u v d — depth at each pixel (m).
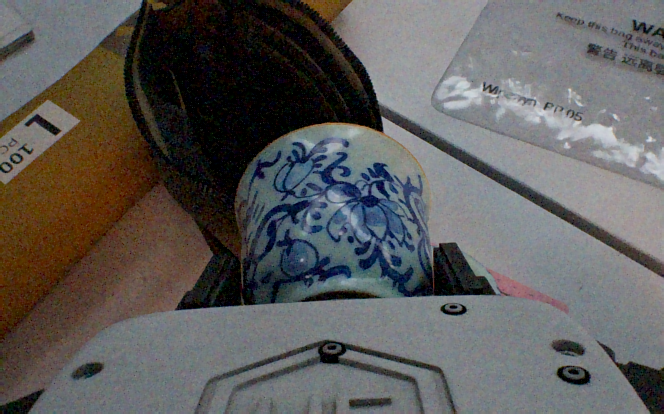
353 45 0.601
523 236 0.469
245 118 0.501
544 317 0.113
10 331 0.445
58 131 0.439
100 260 0.476
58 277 0.437
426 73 0.574
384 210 0.184
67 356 0.432
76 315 0.450
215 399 0.090
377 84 0.569
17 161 0.425
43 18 0.652
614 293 0.439
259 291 0.177
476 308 0.116
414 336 0.106
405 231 0.184
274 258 0.175
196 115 0.470
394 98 0.558
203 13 0.415
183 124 0.367
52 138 0.436
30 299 0.423
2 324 0.412
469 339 0.104
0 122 0.466
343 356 0.100
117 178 0.442
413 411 0.086
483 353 0.100
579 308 0.433
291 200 0.187
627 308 0.431
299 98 0.414
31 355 0.434
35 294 0.425
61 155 0.433
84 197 0.428
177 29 0.409
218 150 0.448
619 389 0.091
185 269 0.468
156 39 0.408
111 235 0.489
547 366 0.096
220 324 0.115
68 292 0.462
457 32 0.604
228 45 0.435
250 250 0.188
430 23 0.613
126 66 0.343
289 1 0.371
